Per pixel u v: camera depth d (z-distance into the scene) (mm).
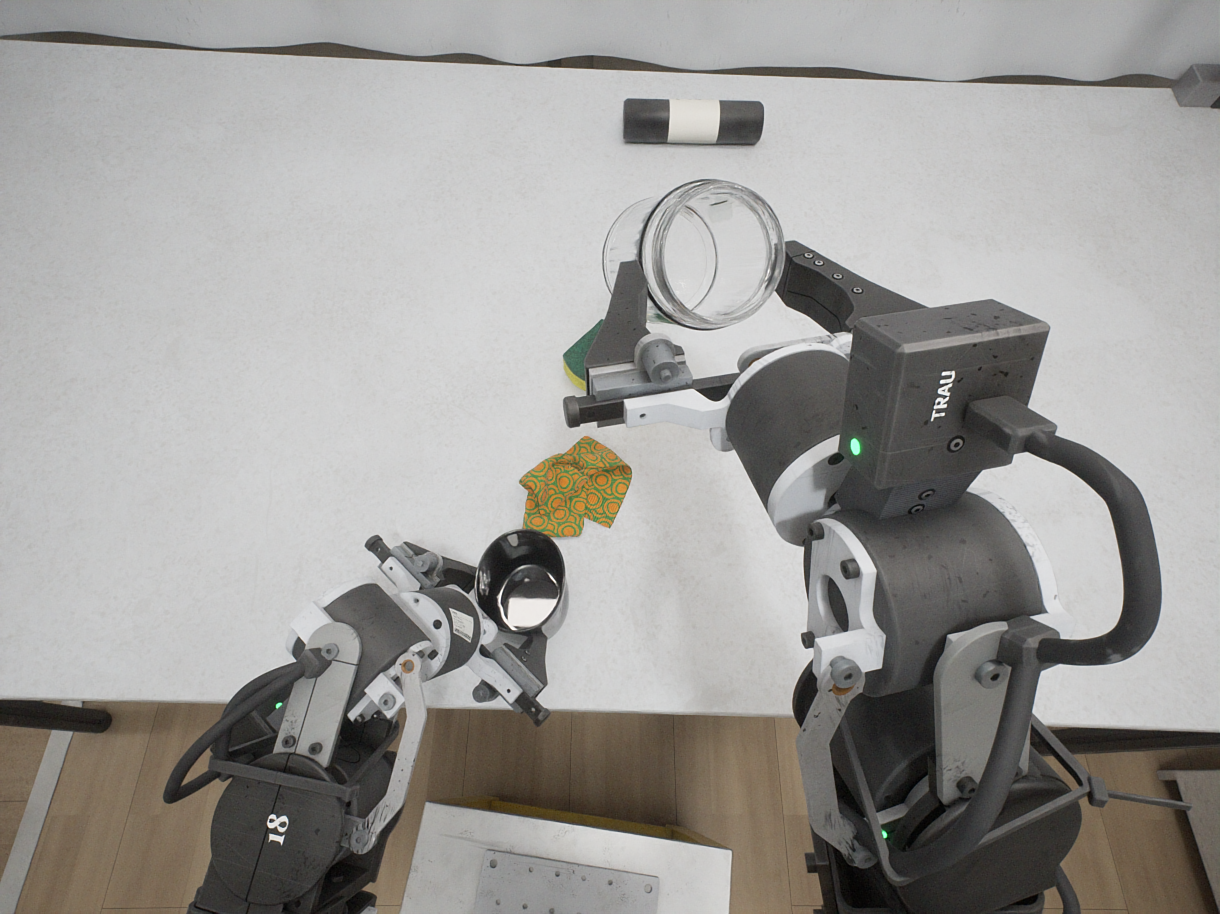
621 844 802
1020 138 894
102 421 688
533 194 832
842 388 244
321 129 868
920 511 207
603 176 847
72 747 1260
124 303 748
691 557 645
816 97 917
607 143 871
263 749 372
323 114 879
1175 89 932
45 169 826
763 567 643
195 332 735
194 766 1251
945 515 204
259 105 882
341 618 356
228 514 651
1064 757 217
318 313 750
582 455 654
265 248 786
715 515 663
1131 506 141
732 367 735
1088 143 893
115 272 765
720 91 918
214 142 853
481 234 803
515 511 659
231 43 921
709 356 740
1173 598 641
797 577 639
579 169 851
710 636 614
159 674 589
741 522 661
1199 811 1182
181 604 614
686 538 653
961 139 891
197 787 349
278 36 919
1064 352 754
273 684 326
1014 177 864
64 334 730
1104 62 920
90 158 835
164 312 745
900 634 187
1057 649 169
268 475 668
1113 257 813
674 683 597
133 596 616
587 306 764
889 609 188
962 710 192
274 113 877
